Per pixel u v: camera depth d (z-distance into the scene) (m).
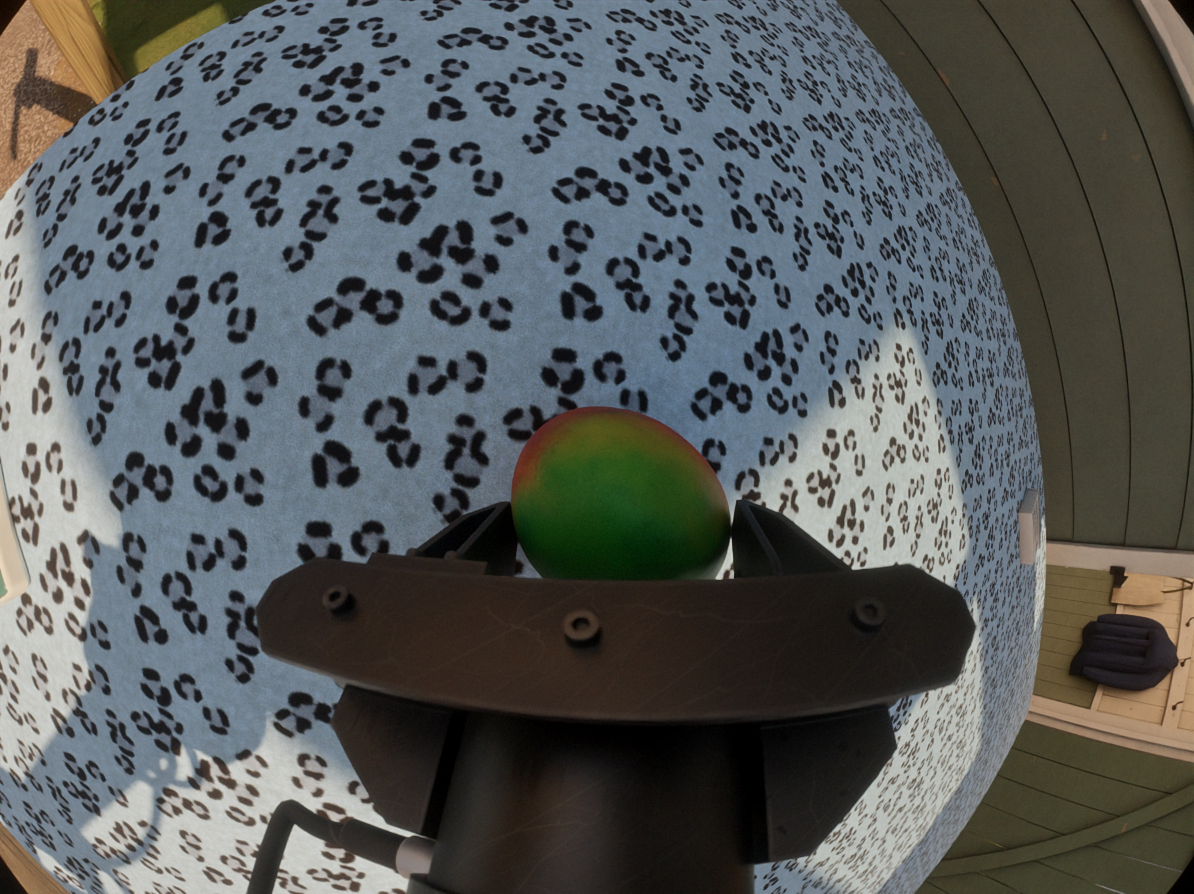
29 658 0.064
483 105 0.164
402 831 0.141
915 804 0.351
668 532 0.095
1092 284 0.341
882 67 0.351
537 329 0.174
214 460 0.124
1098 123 0.190
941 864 0.671
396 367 0.153
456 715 0.072
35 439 0.080
